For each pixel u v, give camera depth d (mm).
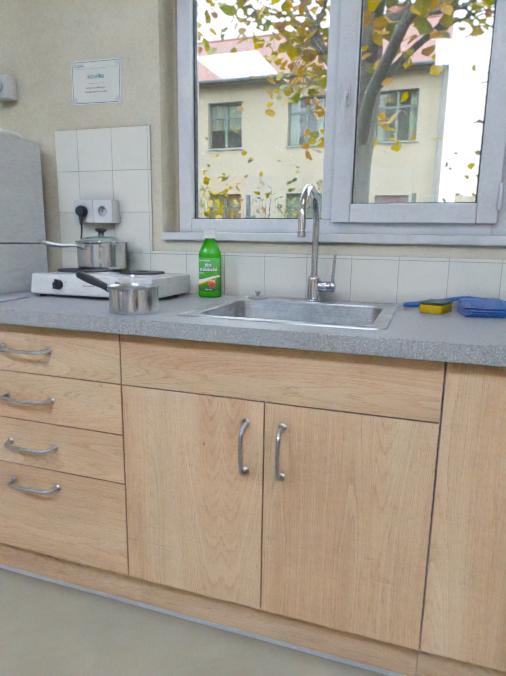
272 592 1295
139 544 1406
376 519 1167
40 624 1453
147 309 1309
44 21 1842
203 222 1868
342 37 1582
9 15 1884
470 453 1072
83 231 1944
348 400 1136
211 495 1300
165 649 1373
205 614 1459
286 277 1720
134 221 1866
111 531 1430
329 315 1579
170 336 1207
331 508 1199
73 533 1478
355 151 1666
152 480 1351
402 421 1106
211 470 1286
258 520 1269
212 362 1229
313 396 1161
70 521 1473
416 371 1076
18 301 1526
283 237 1686
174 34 1816
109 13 1757
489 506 1079
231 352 1207
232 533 1301
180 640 1404
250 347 1189
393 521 1155
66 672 1295
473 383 1044
